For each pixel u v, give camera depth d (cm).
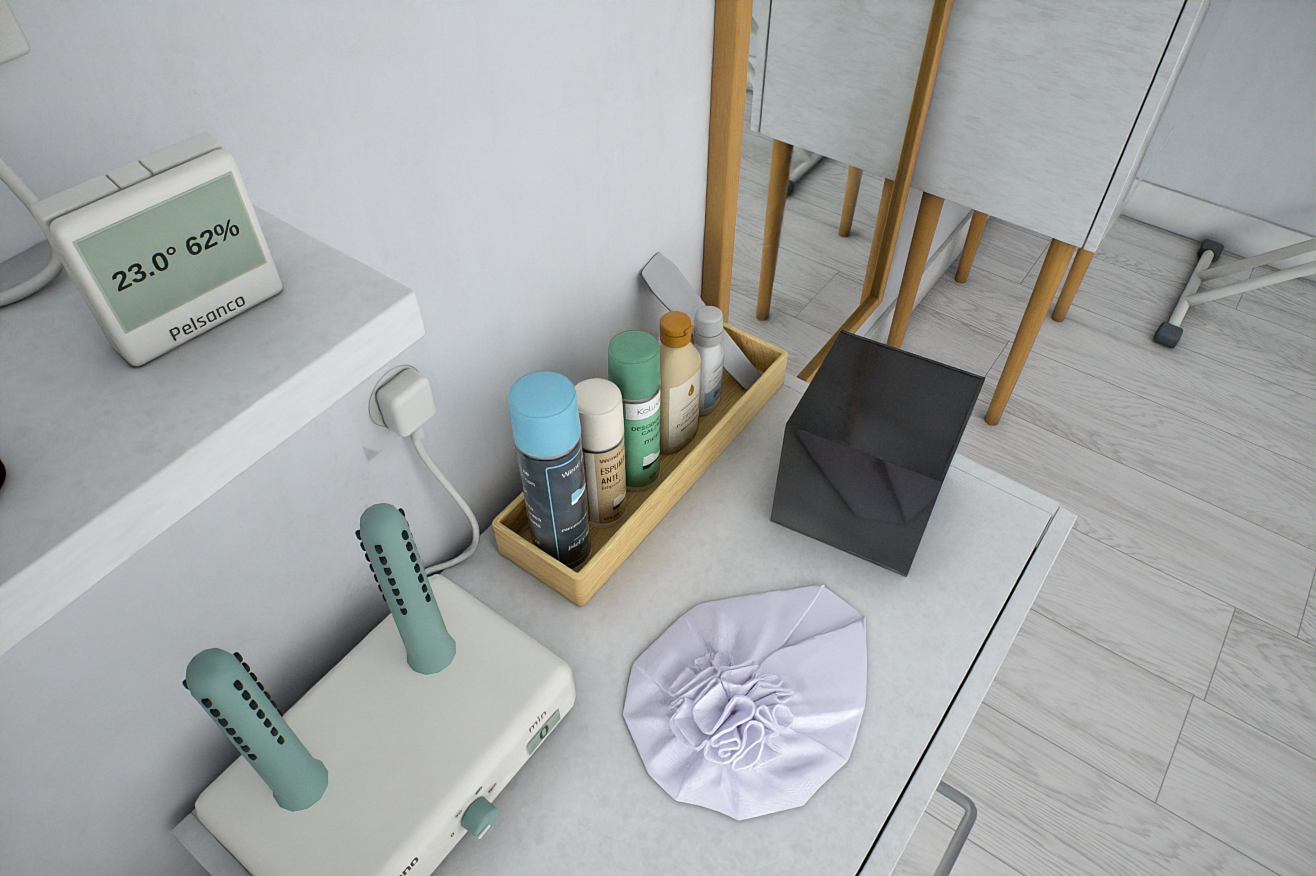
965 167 134.0
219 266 34.4
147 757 61.0
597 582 76.3
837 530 78.2
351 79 50.2
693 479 84.3
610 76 69.4
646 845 63.2
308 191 51.2
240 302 36.0
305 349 35.0
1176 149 193.0
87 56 38.4
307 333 35.7
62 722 53.6
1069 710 126.7
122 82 40.1
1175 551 144.6
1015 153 127.9
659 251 88.4
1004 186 132.0
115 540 30.6
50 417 32.8
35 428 32.4
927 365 76.8
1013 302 187.1
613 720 69.5
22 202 36.3
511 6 57.6
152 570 54.2
